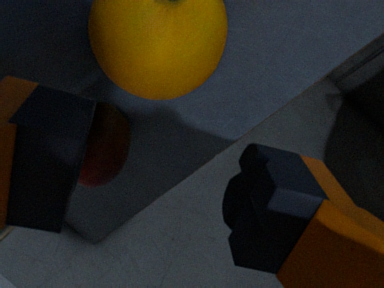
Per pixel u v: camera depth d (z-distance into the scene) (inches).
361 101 40.51
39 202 2.06
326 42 6.56
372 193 35.43
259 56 7.42
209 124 9.40
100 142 9.63
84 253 19.64
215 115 9.09
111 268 20.01
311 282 2.27
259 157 2.51
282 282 2.45
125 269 20.36
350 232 2.05
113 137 9.95
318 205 2.22
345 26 6.23
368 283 1.98
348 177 34.60
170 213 23.33
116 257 20.40
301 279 2.33
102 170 9.79
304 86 7.34
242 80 8.01
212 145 9.86
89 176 9.70
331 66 6.80
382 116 40.41
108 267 19.95
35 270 18.13
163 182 12.27
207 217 24.62
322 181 2.40
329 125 36.82
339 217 2.10
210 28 5.65
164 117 10.10
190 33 5.45
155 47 5.39
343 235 2.09
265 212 2.23
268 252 2.40
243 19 7.08
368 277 1.98
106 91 10.65
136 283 20.33
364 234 1.99
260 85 7.85
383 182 37.24
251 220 2.43
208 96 8.80
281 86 7.61
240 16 7.07
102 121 9.92
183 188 24.66
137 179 13.00
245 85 8.05
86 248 19.81
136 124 10.95
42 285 18.00
